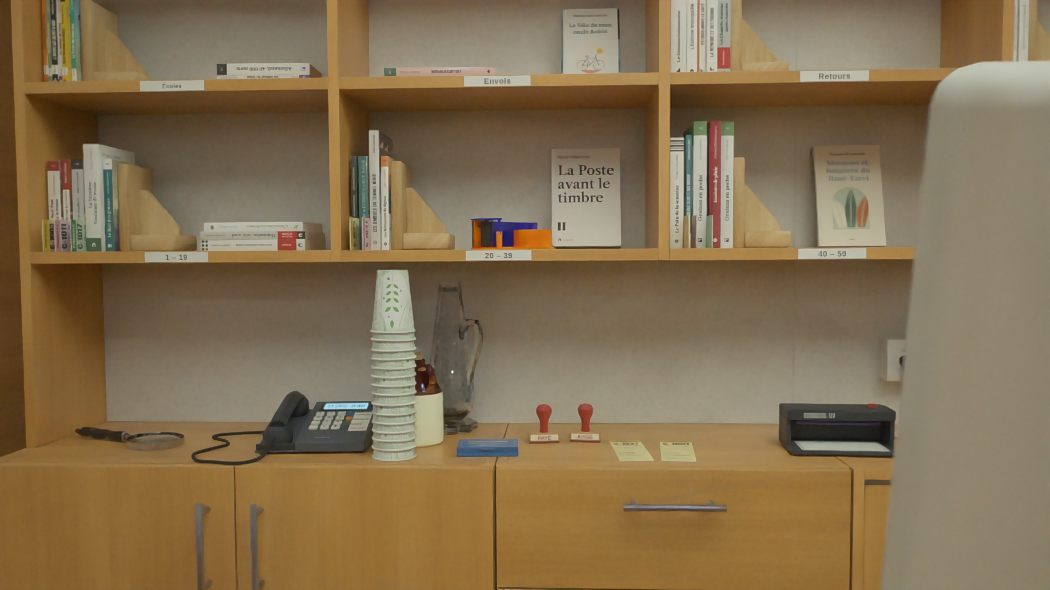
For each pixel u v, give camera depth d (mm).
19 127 1628
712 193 1623
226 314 1891
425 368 1671
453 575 1501
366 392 1886
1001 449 168
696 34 1614
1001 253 158
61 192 1690
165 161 1880
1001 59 1542
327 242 1873
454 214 1857
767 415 1848
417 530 1499
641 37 1820
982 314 161
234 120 1869
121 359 1907
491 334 1867
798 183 1821
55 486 1525
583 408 1673
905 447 181
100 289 1890
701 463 1507
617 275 1848
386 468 1496
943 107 163
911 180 1810
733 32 1631
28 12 1638
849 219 1753
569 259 1593
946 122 161
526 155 1844
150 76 1872
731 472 1469
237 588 1527
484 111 1843
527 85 1581
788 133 1816
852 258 1569
